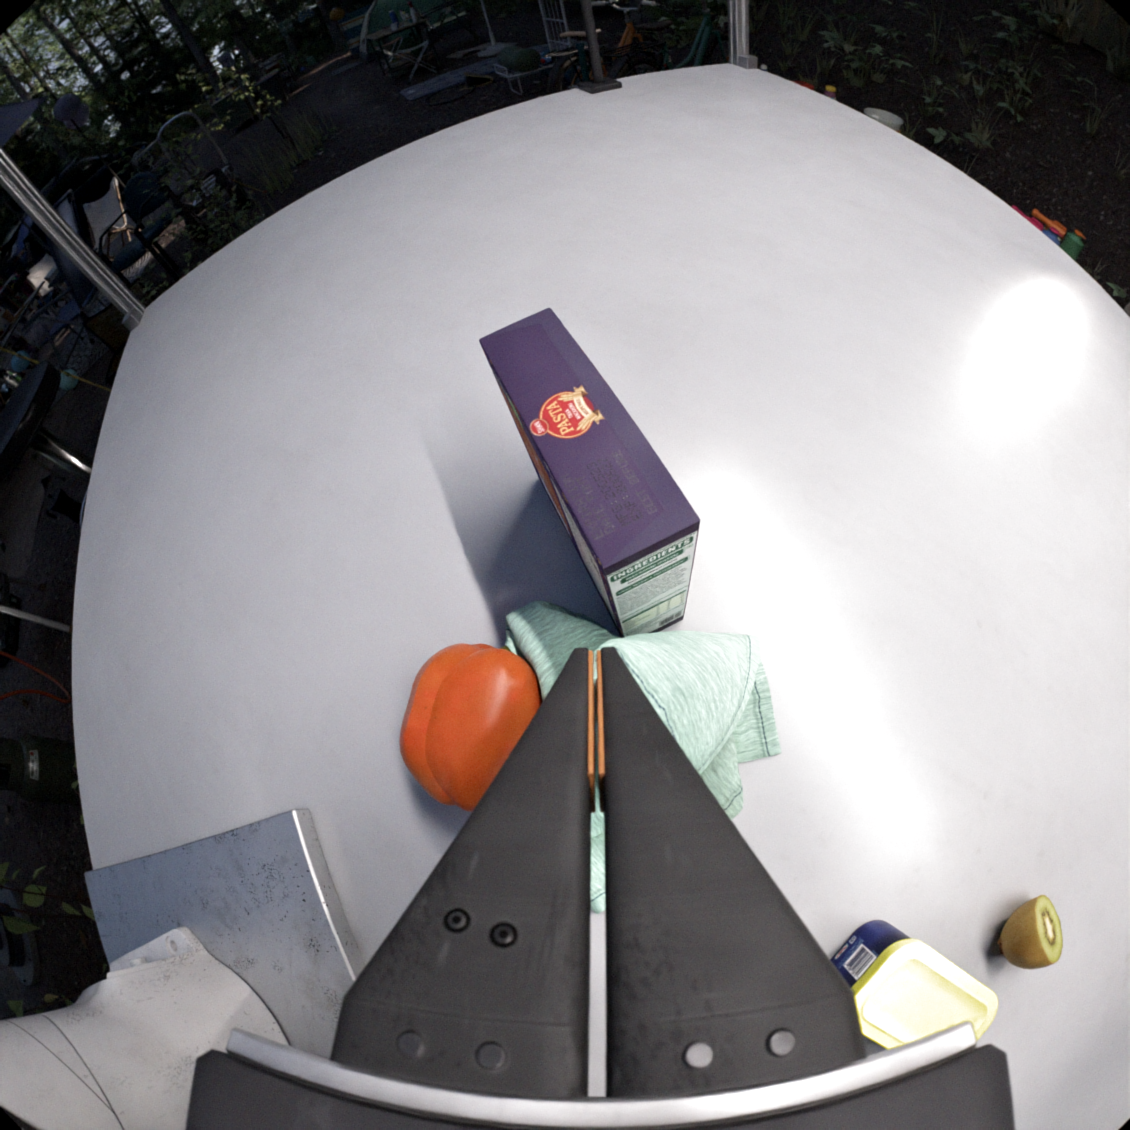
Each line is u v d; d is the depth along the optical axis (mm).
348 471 366
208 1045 157
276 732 300
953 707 234
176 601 358
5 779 840
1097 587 231
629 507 169
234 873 250
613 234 422
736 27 539
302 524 357
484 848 83
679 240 405
